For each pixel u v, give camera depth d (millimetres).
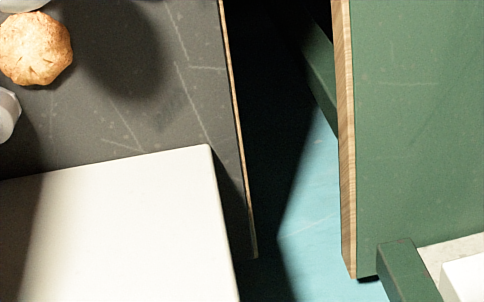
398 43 390
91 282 350
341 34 392
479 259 411
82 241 384
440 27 387
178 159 452
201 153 455
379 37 386
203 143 469
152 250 369
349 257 494
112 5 403
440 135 433
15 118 417
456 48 397
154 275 350
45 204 424
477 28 391
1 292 349
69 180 446
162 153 462
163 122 455
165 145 465
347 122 423
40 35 393
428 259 468
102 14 405
